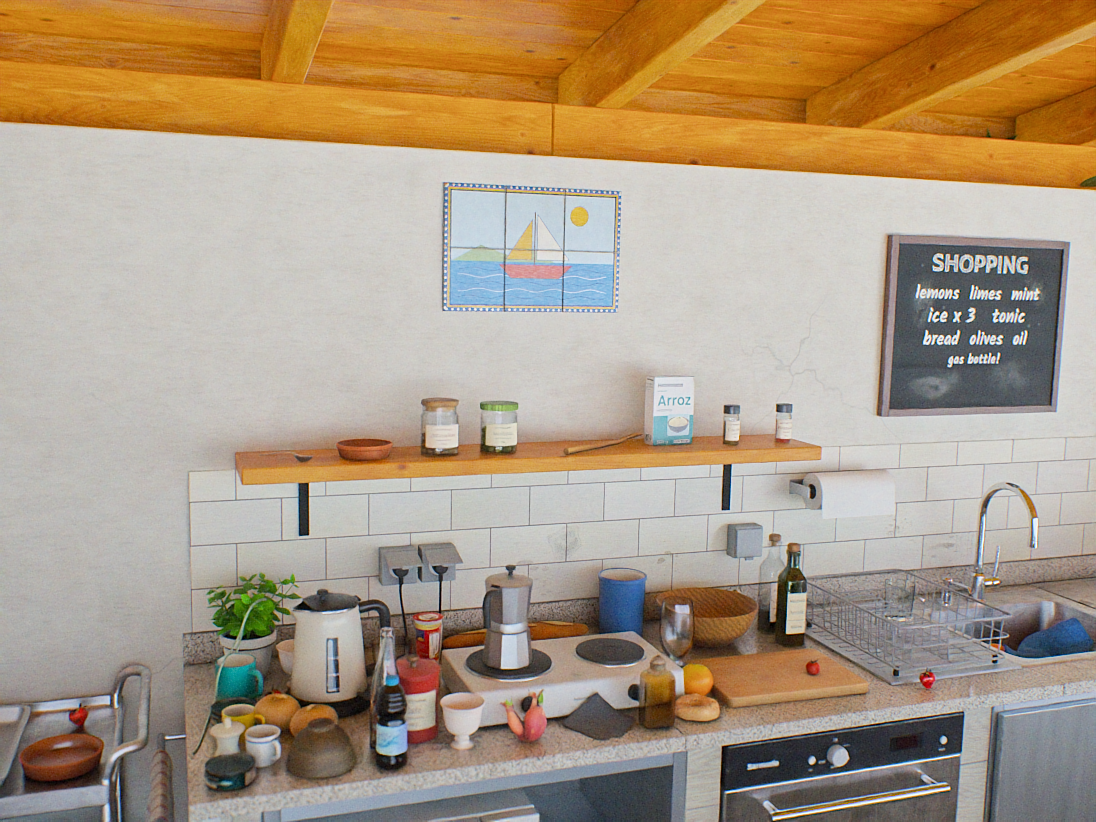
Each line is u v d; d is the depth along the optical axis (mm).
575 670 2214
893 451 2994
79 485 2295
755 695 2239
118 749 1944
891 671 2446
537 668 2193
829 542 2959
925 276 2946
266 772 1894
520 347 2593
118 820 2361
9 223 2188
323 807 1880
